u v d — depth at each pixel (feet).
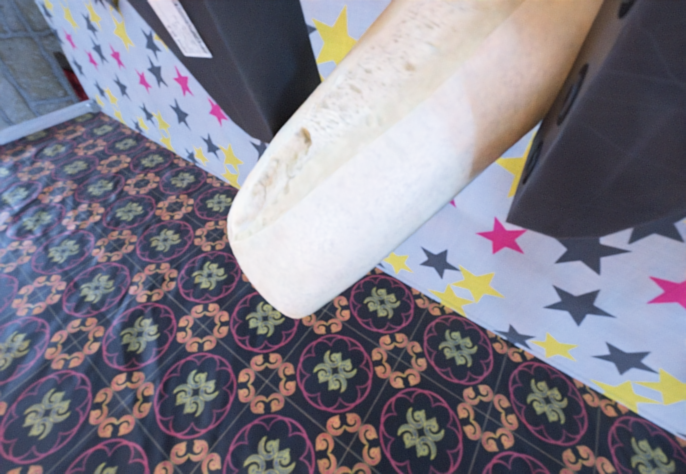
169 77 1.371
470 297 1.085
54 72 5.742
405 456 0.846
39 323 1.061
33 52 5.337
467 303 1.114
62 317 1.083
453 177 0.194
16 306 1.102
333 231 0.198
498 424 0.909
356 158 0.185
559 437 0.886
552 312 0.904
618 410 0.942
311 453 0.842
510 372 1.023
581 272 0.768
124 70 1.600
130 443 0.831
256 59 0.205
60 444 0.816
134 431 0.852
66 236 1.357
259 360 1.021
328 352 1.052
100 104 2.167
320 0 0.737
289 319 1.132
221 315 1.129
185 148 1.736
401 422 0.908
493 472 0.823
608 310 0.785
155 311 1.124
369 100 0.186
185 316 1.117
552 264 0.807
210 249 1.345
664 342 0.741
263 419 0.897
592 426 0.909
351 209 0.192
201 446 0.839
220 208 1.531
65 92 6.052
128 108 1.889
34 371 0.946
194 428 0.869
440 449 0.860
